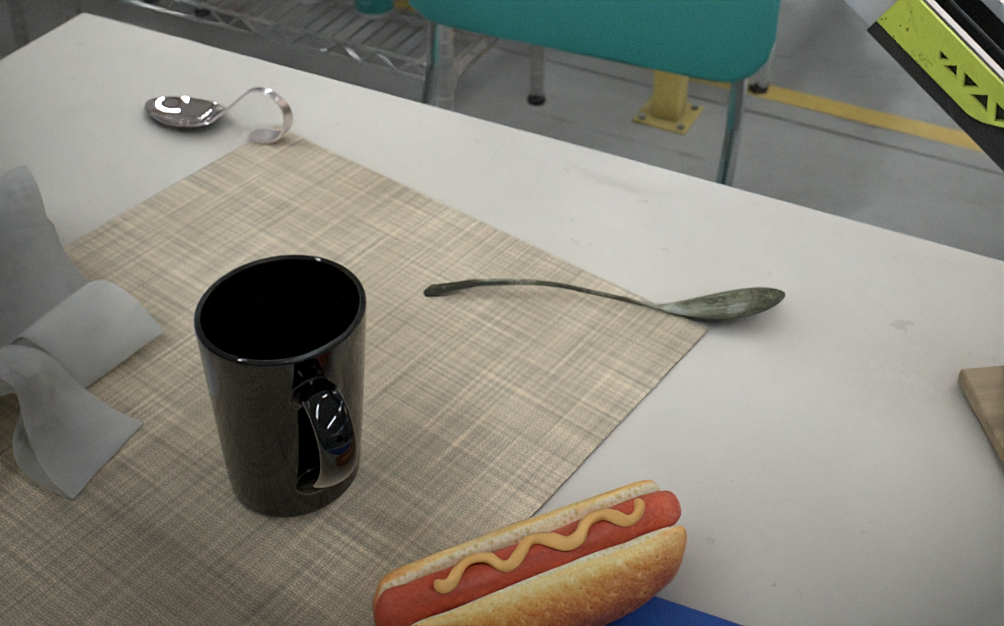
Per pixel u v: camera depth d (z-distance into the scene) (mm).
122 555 675
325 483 639
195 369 790
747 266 896
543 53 2407
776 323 848
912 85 2566
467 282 854
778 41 2697
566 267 885
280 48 2591
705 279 883
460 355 808
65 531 687
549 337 825
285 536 688
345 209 931
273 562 674
